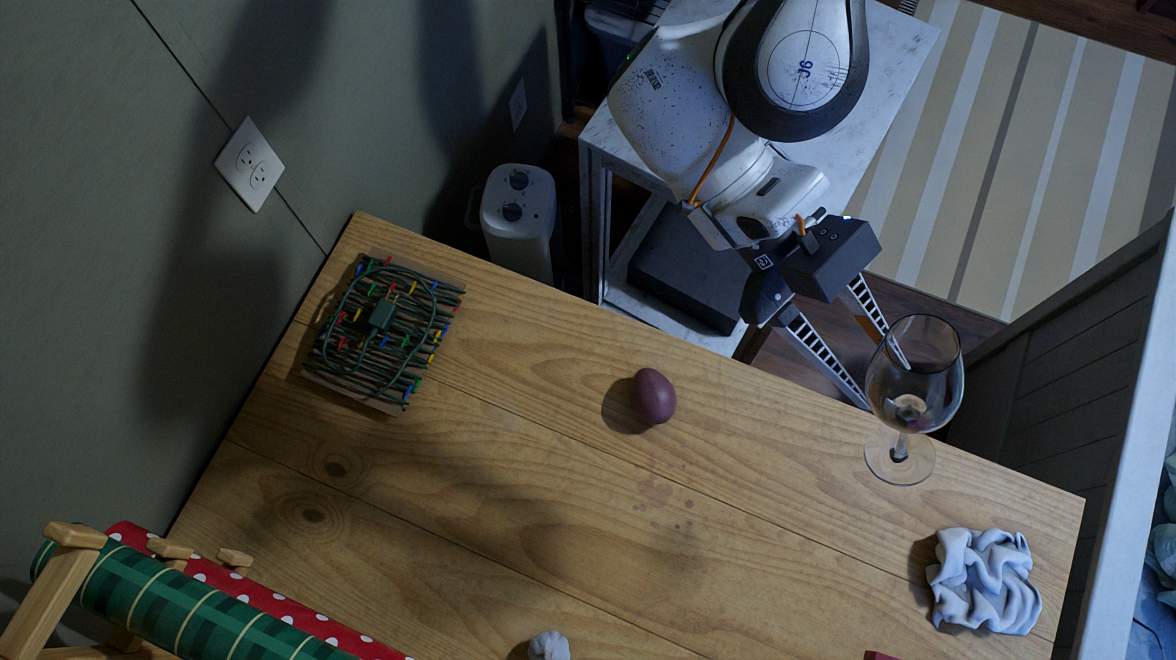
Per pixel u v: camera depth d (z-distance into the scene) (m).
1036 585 1.015
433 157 1.427
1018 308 1.937
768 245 0.687
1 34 0.594
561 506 1.055
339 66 1.033
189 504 1.062
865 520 1.044
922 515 1.045
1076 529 1.037
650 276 1.718
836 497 1.054
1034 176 2.054
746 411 1.094
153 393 0.927
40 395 0.764
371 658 0.637
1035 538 1.034
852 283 0.734
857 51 0.546
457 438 1.087
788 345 1.920
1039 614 1.004
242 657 0.531
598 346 1.127
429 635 1.005
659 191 1.206
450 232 1.655
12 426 0.746
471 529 1.047
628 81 0.639
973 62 2.171
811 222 0.719
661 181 1.173
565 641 0.972
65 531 0.472
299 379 1.117
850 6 0.538
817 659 0.990
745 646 0.996
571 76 1.954
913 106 2.128
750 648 0.995
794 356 1.911
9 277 0.681
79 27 0.653
